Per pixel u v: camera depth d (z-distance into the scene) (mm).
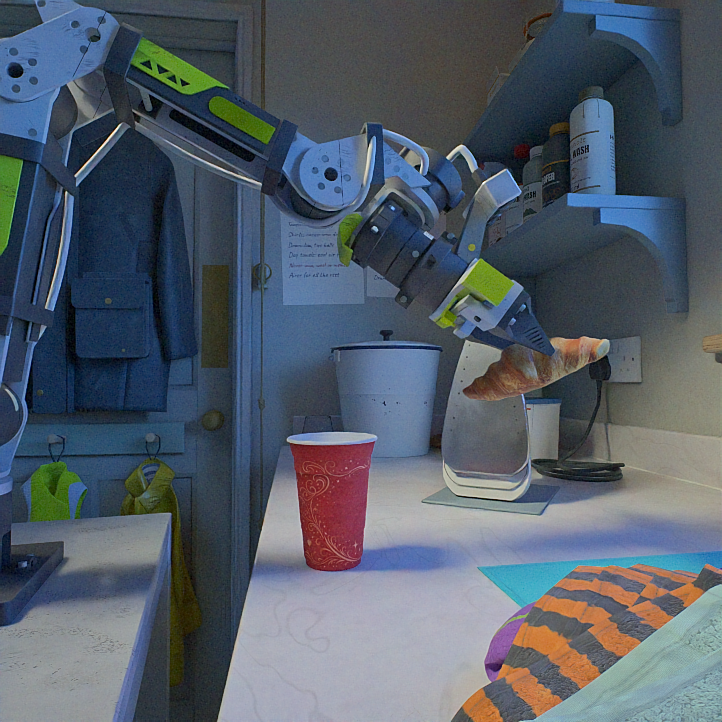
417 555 482
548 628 245
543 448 1023
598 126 906
